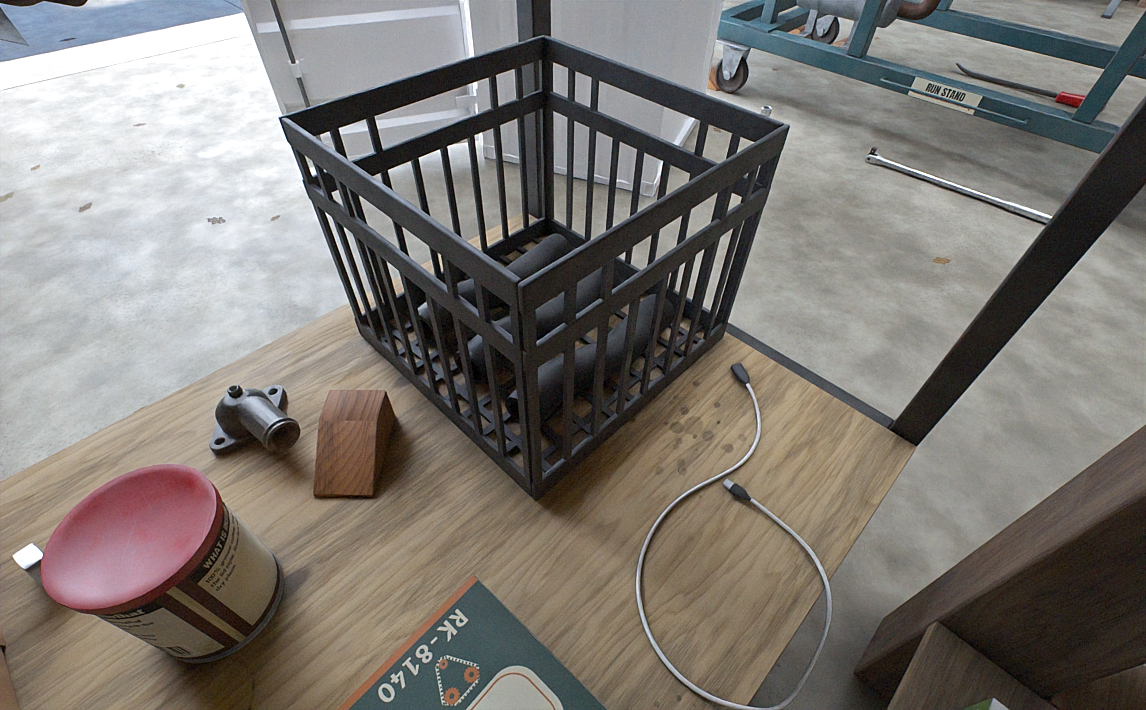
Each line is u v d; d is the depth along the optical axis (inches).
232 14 86.97
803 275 45.24
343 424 21.74
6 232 46.90
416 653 15.24
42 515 20.68
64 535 14.66
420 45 49.28
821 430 24.11
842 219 51.00
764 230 49.52
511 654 15.27
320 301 41.83
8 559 19.54
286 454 22.71
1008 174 57.42
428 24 48.38
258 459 22.52
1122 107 69.77
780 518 21.24
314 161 19.09
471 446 23.16
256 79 69.92
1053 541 15.21
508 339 15.58
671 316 26.82
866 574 28.52
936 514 30.91
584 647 18.00
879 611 27.27
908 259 47.03
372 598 18.90
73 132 59.29
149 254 45.27
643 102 47.17
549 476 21.02
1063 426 35.29
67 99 64.79
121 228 47.64
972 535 30.10
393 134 53.77
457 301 16.67
